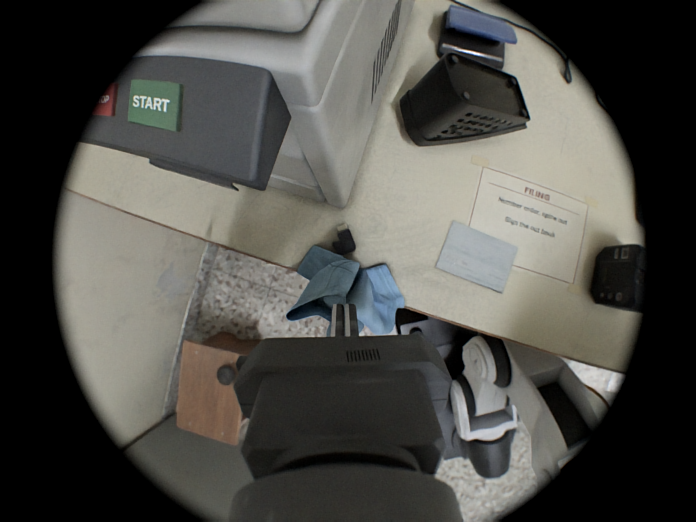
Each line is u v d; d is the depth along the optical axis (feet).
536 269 1.257
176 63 0.389
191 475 2.773
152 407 3.239
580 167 1.260
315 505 0.200
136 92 0.409
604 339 1.229
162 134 0.447
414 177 1.297
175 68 0.393
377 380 0.404
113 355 2.372
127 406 2.705
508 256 1.258
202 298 3.827
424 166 1.296
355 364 0.424
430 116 1.068
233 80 0.390
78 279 1.795
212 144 0.440
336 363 0.427
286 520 0.191
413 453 0.315
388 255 1.291
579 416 1.369
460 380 2.754
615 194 1.247
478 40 1.250
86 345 1.987
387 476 0.227
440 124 1.087
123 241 2.193
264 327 3.821
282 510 0.200
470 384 2.620
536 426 1.415
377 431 0.318
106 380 2.307
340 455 0.283
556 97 1.275
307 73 0.373
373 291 1.230
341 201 1.148
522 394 1.589
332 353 0.448
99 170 1.377
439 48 1.259
